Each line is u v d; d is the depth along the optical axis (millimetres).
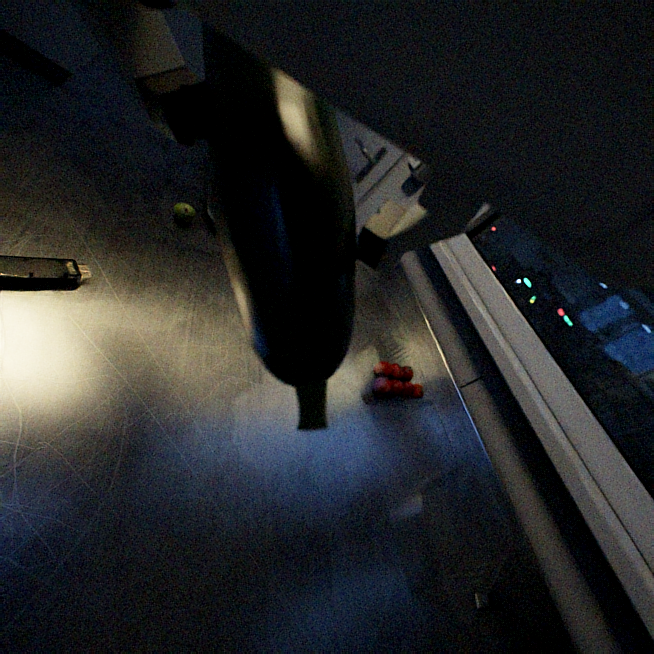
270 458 250
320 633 205
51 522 146
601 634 336
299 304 61
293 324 61
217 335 279
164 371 225
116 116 344
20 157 235
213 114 82
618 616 330
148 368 218
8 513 138
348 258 77
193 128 98
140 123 369
